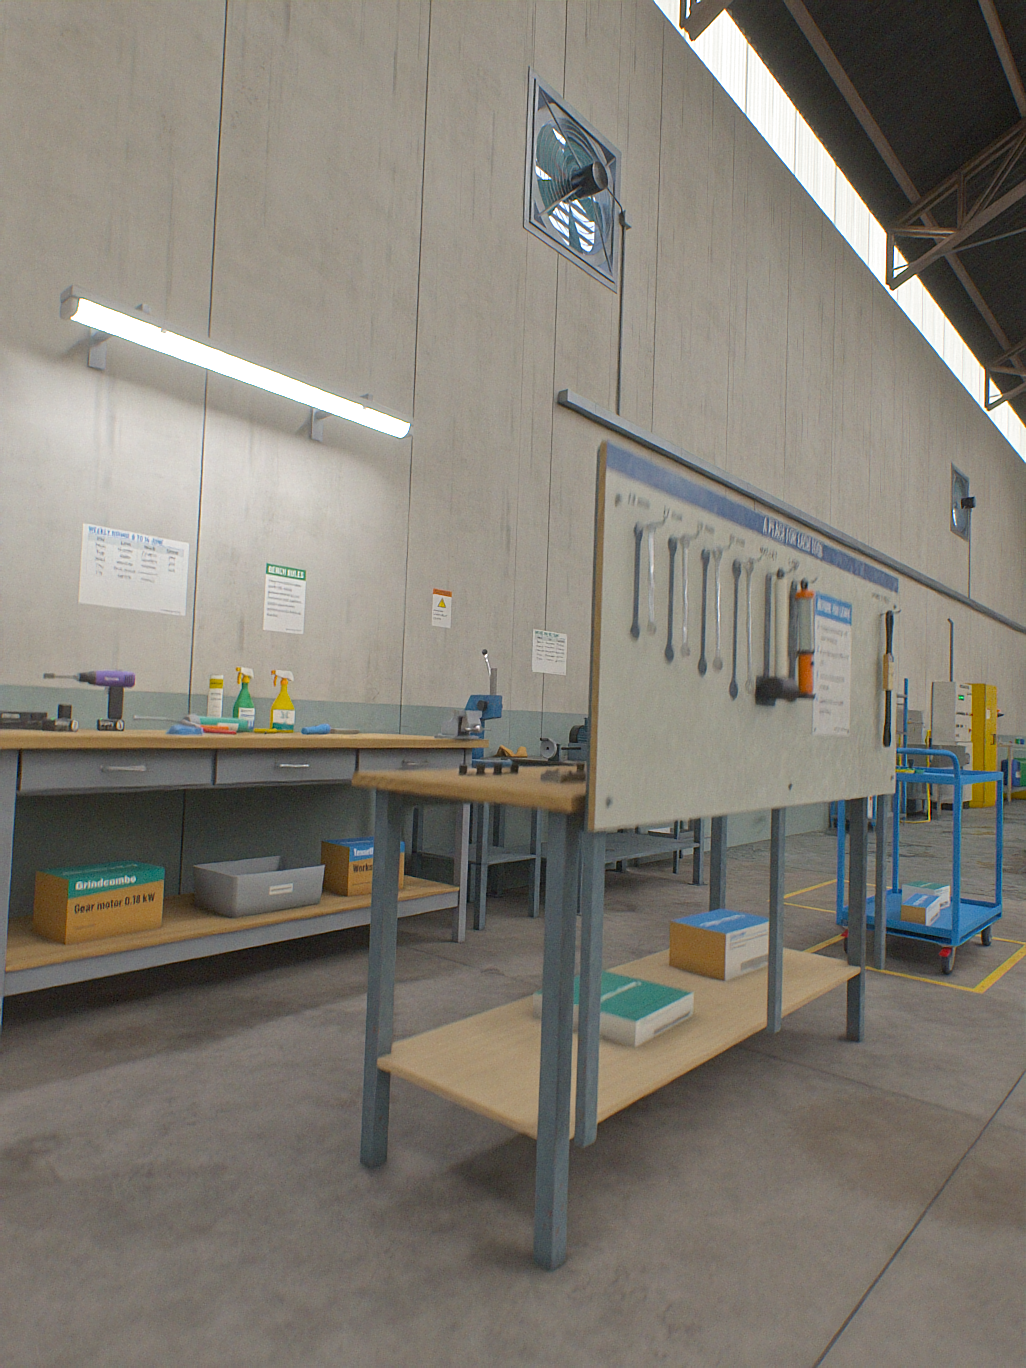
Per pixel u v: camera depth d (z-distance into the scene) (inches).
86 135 126.13
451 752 146.51
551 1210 60.51
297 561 153.77
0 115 117.48
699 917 107.76
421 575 176.64
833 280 350.03
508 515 197.28
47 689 121.90
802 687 82.88
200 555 139.63
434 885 148.55
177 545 136.58
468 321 187.37
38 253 121.12
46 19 121.99
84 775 100.59
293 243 153.28
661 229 248.49
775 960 82.95
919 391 439.59
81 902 105.06
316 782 126.10
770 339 304.32
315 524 156.74
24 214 119.75
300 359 154.35
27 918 115.67
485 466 191.41
